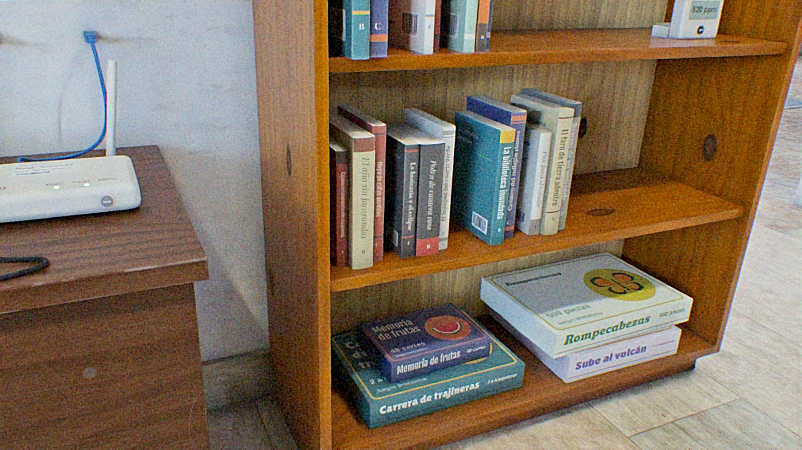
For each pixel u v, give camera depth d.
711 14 1.089
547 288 1.290
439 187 0.928
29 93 0.911
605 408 1.249
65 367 0.617
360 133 0.862
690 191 1.277
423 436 1.044
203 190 1.066
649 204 1.200
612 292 1.283
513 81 1.210
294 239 0.934
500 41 0.978
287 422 1.172
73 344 0.612
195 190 1.061
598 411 1.239
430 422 1.063
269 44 0.915
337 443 1.010
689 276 1.339
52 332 0.600
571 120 0.985
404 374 1.080
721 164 1.234
